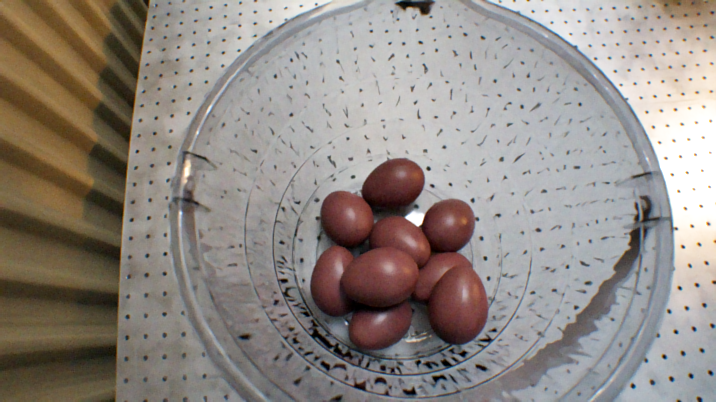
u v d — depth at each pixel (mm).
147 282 472
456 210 427
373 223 445
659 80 558
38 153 445
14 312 395
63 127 509
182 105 557
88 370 492
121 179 662
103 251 569
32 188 449
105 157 607
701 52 575
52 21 511
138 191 513
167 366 438
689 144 521
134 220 500
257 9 615
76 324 487
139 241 490
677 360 426
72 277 474
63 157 514
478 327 354
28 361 396
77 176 515
